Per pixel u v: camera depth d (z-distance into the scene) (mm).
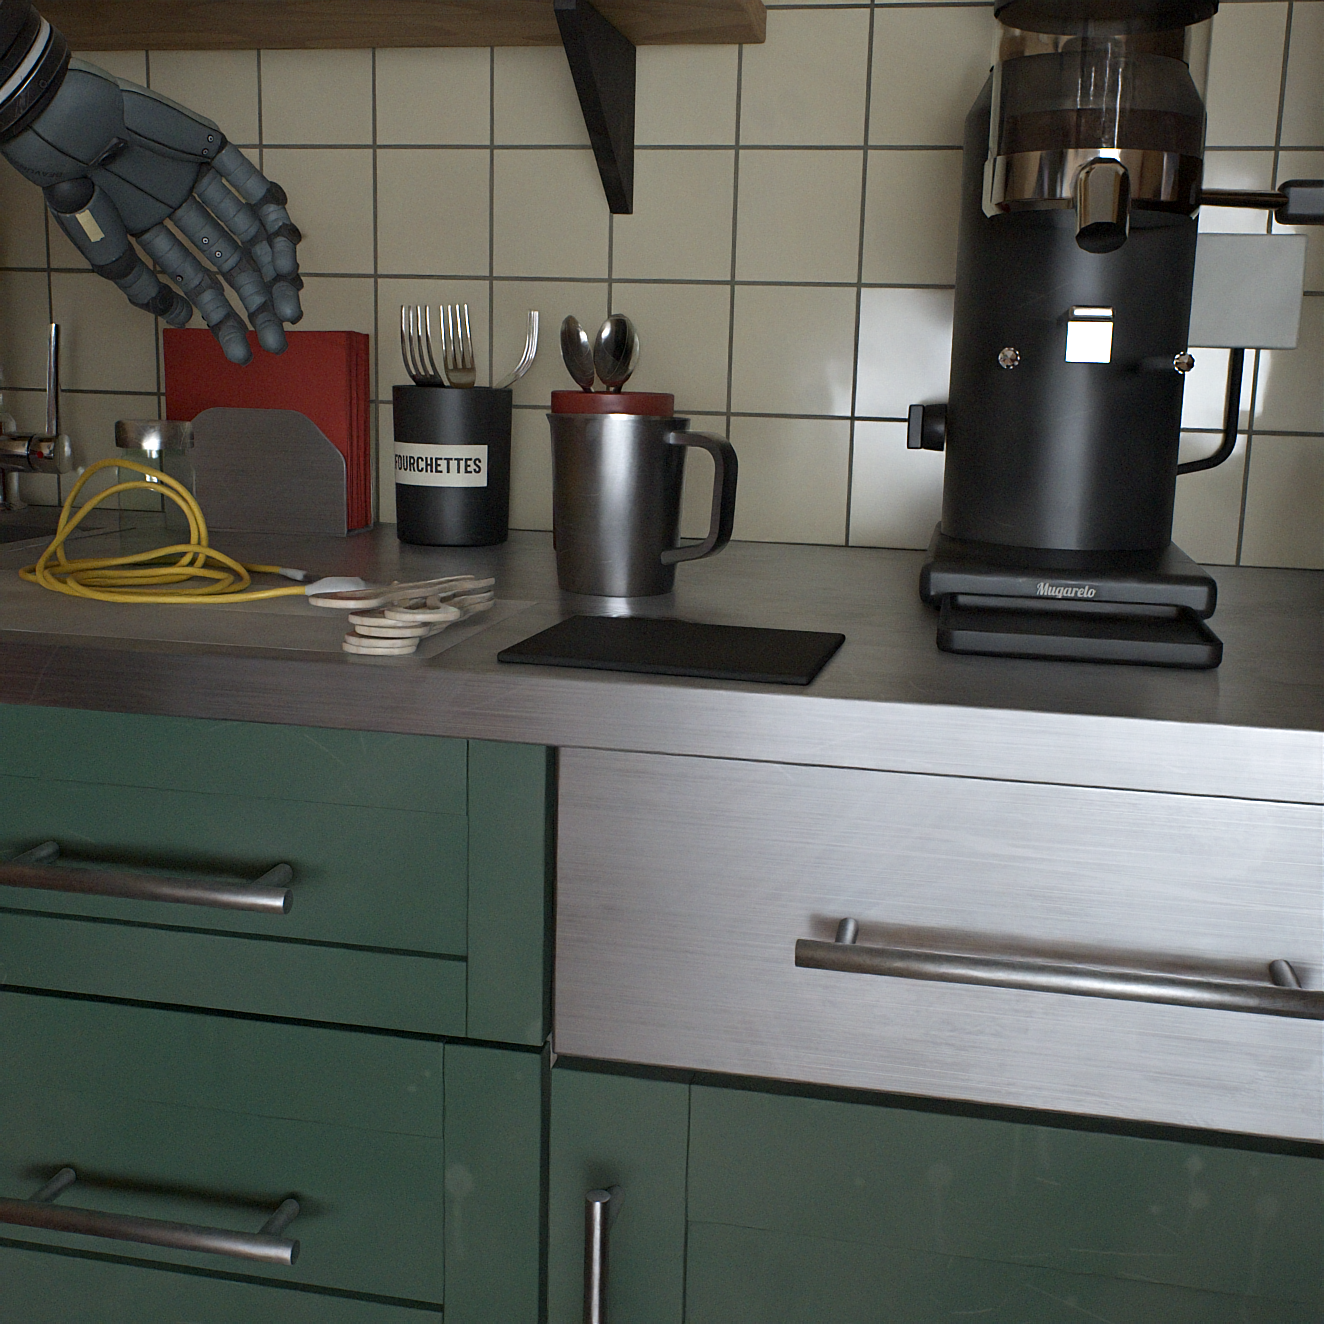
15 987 815
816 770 702
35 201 1319
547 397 1261
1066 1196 714
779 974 723
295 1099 786
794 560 1142
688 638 776
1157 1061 694
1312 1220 693
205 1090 796
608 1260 723
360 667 715
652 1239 760
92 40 1239
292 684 724
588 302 1241
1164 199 839
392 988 764
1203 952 682
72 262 1322
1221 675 746
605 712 696
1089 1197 712
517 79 1221
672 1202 754
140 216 764
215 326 803
